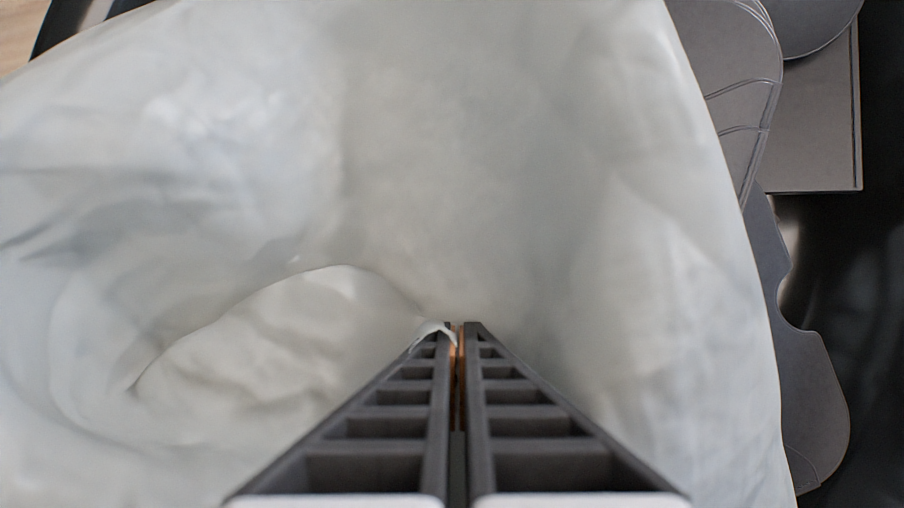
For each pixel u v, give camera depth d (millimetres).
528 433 83
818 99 170
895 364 166
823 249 195
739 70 143
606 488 74
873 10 173
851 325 181
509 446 73
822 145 169
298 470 71
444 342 114
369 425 82
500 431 83
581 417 81
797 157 170
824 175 168
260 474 66
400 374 101
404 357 105
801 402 161
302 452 72
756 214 168
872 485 154
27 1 255
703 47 144
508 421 82
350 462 72
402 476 73
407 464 72
